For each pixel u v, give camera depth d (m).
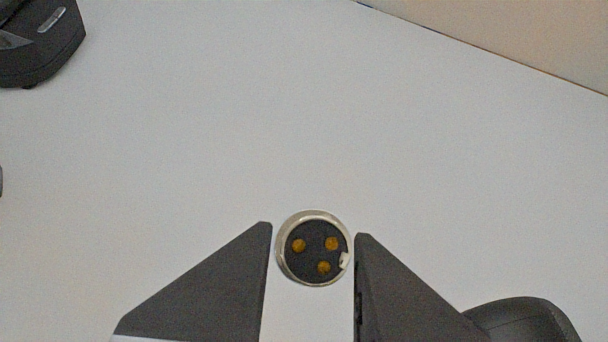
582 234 0.329
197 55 0.437
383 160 0.366
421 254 0.318
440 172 0.360
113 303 0.293
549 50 0.418
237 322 0.099
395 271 0.126
